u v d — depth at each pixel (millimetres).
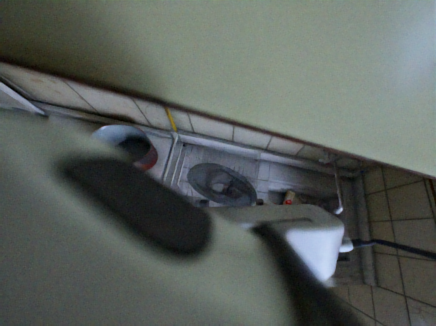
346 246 127
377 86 51
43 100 455
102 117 501
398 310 586
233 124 72
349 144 84
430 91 52
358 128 72
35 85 406
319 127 72
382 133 74
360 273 728
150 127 545
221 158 615
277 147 644
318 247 109
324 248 111
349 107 60
